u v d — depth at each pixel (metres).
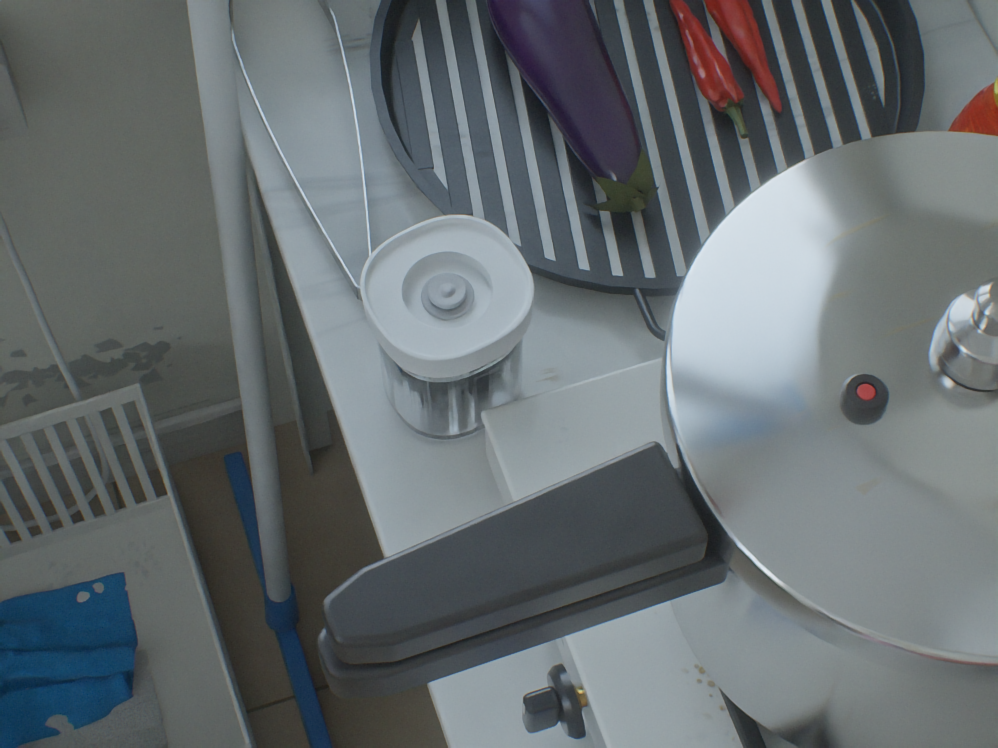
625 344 1.112
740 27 1.194
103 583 1.902
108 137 1.508
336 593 0.743
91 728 1.830
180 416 1.900
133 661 1.832
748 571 0.757
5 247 1.585
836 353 0.771
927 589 0.734
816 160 0.834
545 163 1.168
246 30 1.221
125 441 1.801
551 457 1.009
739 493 0.757
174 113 1.509
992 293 0.729
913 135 0.840
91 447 1.887
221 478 1.959
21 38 1.383
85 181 1.545
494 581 0.745
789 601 0.747
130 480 1.959
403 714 1.840
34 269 1.623
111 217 1.596
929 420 0.756
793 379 0.769
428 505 1.065
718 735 0.938
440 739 1.829
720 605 0.837
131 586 1.900
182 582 1.902
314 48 1.214
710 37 1.212
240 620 1.887
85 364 1.772
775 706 0.867
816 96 1.190
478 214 1.154
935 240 0.796
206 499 1.948
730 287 0.799
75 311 1.695
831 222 0.807
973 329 0.743
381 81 1.173
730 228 0.817
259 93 1.198
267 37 1.218
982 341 0.741
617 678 0.952
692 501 0.774
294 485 1.955
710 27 1.219
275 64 1.208
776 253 0.803
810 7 1.222
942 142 0.836
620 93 1.150
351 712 1.842
